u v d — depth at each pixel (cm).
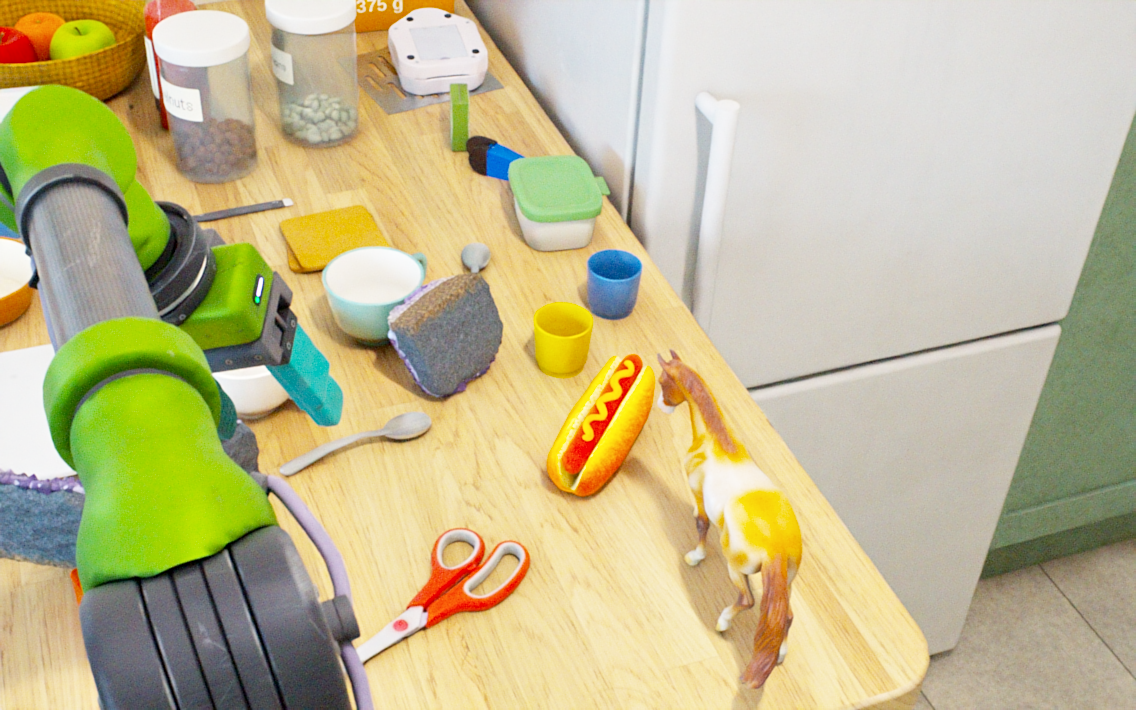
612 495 113.5
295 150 153.0
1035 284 169.4
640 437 119.1
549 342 122.1
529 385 123.8
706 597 105.5
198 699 41.9
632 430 115.0
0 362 120.6
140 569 44.2
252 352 74.3
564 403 122.1
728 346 157.3
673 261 146.6
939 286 163.5
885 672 100.7
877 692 99.3
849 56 138.3
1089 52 149.2
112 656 41.8
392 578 105.7
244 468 108.6
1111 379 201.9
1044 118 152.8
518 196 138.0
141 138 153.7
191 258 70.5
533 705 97.2
